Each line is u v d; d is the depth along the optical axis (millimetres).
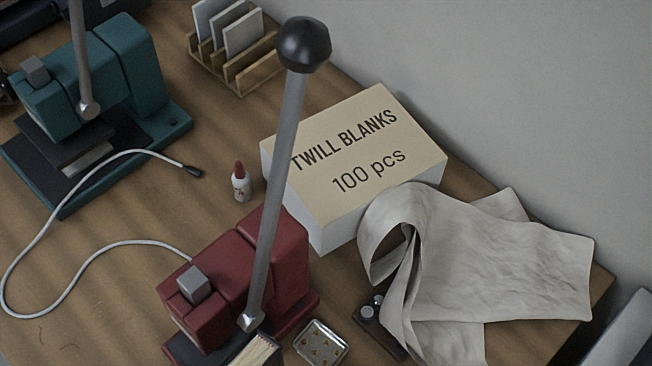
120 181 999
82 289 901
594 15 694
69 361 845
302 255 759
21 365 841
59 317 878
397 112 969
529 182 946
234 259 707
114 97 948
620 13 669
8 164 1013
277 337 844
